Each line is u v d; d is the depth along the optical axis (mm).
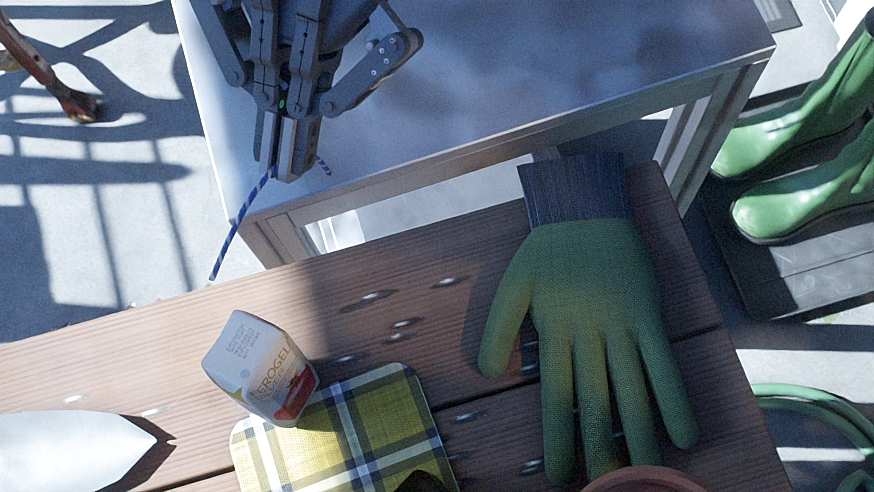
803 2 1684
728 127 752
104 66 1736
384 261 619
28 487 575
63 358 609
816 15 1673
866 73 1305
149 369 603
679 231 613
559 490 558
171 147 1663
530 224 610
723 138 772
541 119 628
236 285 620
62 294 1574
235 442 579
